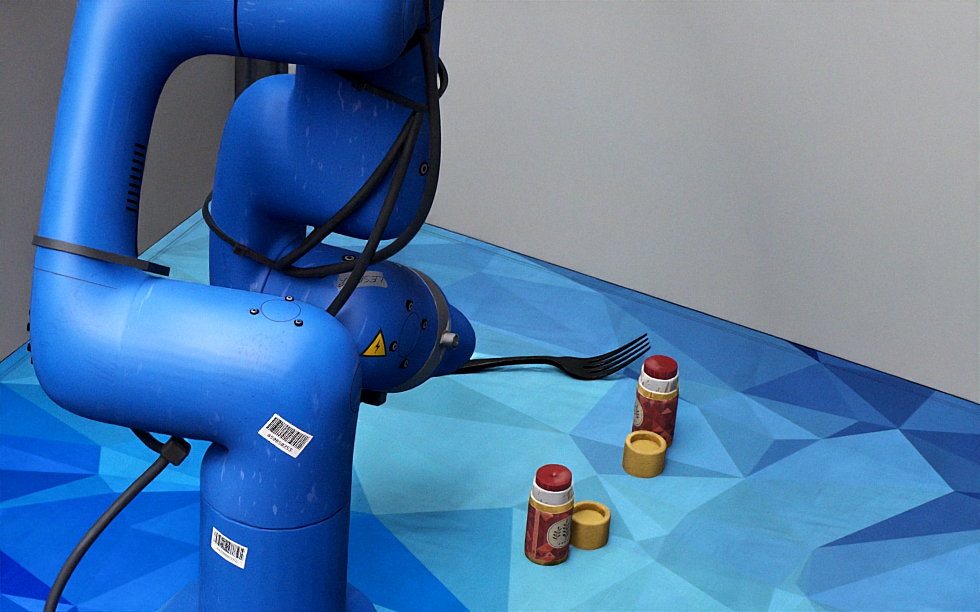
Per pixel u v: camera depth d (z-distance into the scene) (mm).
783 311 1874
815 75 1772
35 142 1827
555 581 1660
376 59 1379
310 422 1368
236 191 1537
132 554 1692
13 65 1775
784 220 1839
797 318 1869
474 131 1960
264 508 1398
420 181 1503
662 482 1745
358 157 1487
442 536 1701
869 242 1806
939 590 1642
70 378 1395
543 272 1965
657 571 1666
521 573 1668
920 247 1784
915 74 1727
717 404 1819
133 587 1664
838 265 1829
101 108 1391
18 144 1810
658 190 1890
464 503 1730
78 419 1817
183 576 1672
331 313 1515
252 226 1547
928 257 1784
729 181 1851
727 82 1815
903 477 1743
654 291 1932
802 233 1835
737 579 1657
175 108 1971
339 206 1504
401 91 1473
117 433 1803
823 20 1749
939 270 1783
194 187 2031
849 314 1842
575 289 1945
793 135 1804
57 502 1739
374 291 1531
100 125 1392
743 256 1873
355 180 1493
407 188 1498
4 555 1693
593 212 1931
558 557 1670
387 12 1361
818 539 1689
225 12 1380
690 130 1851
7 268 1847
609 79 1871
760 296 1879
